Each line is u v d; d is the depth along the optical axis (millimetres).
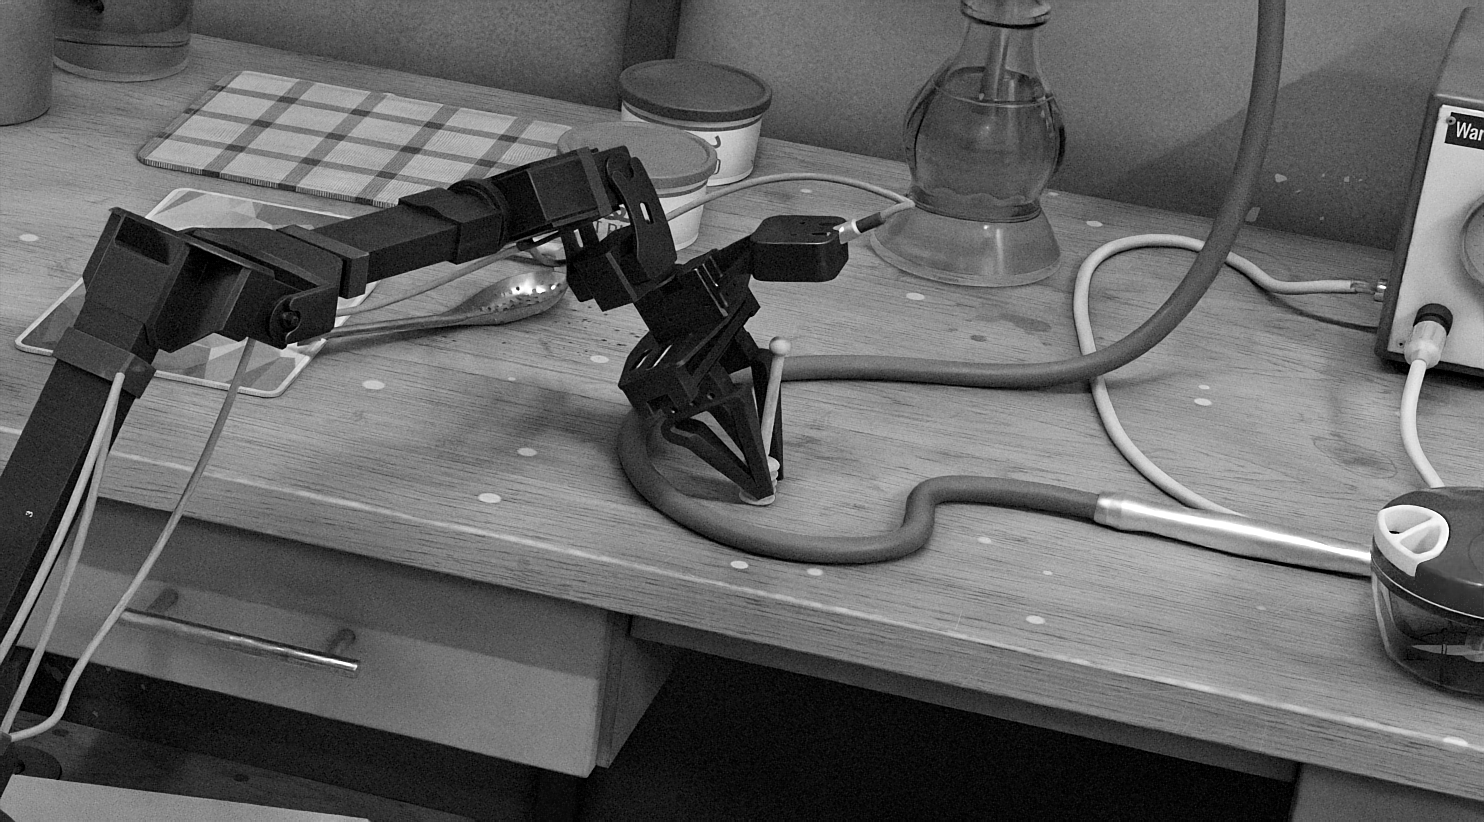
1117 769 2977
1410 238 2471
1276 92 2402
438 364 2450
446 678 2320
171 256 2012
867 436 2391
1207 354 2533
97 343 1991
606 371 2455
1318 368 2523
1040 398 2456
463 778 3191
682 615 2221
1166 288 2629
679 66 2797
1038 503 2301
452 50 2927
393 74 2917
